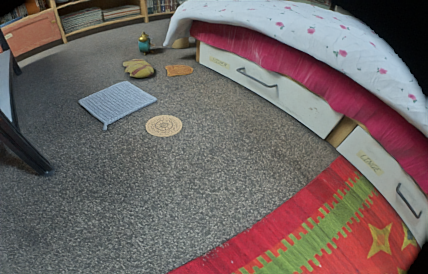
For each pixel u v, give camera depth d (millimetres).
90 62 937
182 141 621
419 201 355
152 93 750
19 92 836
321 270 400
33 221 488
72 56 1015
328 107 514
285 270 411
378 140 408
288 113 691
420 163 316
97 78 833
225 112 688
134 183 550
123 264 436
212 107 702
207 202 519
